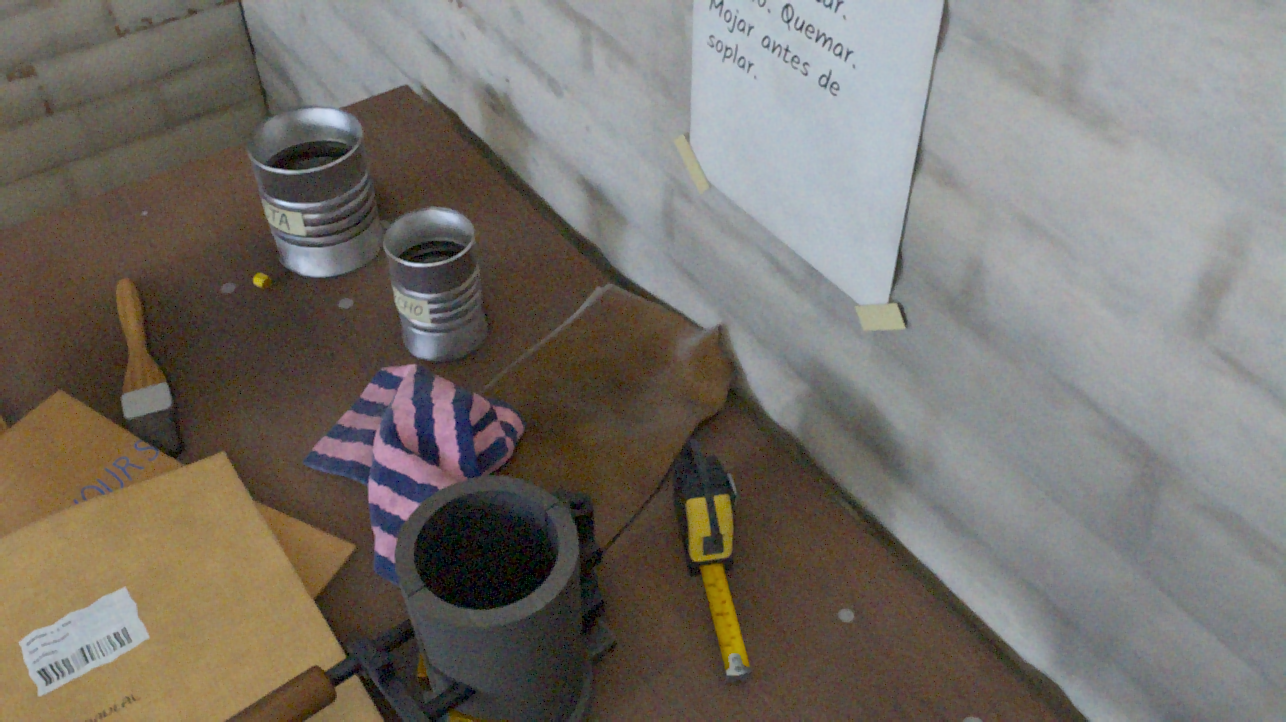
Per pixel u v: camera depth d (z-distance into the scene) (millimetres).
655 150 966
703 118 878
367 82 1502
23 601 848
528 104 1131
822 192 794
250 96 1966
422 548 715
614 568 882
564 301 1083
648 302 1066
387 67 1429
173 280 1107
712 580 865
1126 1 545
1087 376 667
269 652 825
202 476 929
